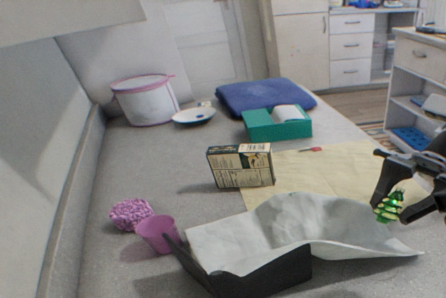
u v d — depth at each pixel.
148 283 0.463
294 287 0.447
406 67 1.821
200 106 0.907
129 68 0.804
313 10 2.435
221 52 2.935
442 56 1.521
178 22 2.588
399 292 0.434
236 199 0.582
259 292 0.417
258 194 0.588
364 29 2.679
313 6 2.405
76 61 0.746
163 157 0.708
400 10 2.577
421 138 2.247
